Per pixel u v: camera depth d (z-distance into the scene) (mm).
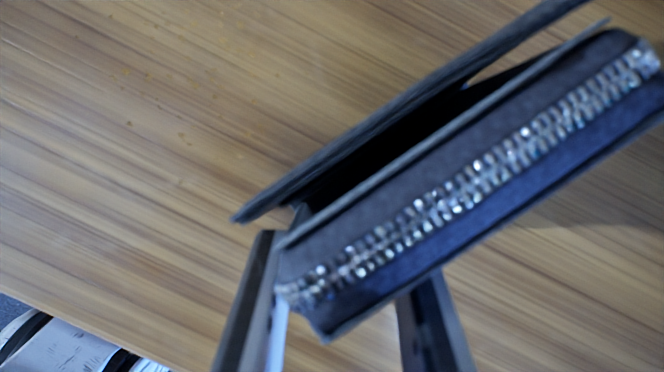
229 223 176
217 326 180
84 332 607
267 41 170
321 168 81
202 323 180
